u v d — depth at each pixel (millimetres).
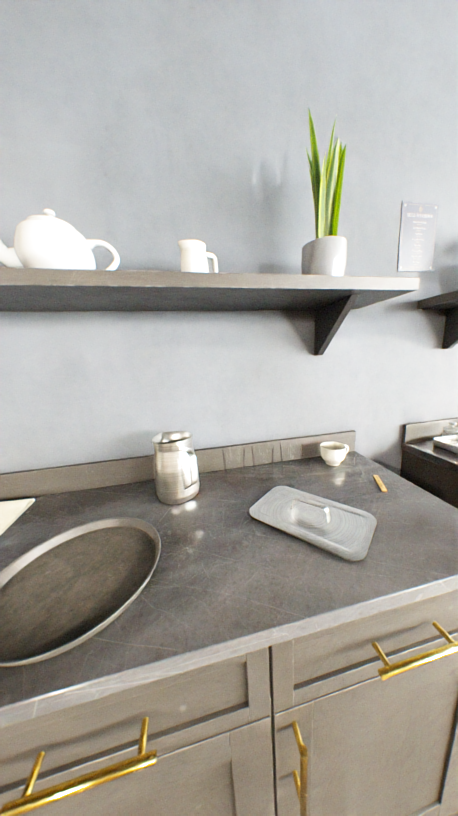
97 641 331
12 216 588
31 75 546
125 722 340
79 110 576
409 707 491
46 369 669
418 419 990
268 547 480
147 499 669
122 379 716
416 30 698
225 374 780
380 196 772
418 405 976
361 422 932
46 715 301
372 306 844
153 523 568
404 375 931
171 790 389
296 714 406
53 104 564
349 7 651
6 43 528
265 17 617
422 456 904
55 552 489
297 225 735
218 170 662
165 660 307
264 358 797
